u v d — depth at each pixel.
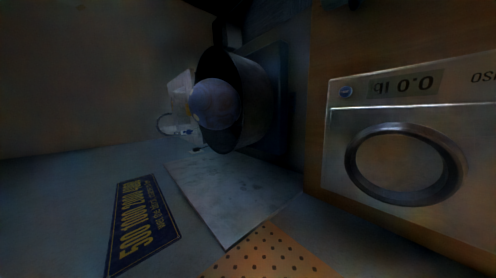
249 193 0.488
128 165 0.827
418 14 0.247
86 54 1.203
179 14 1.593
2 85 1.002
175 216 0.412
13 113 1.038
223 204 0.436
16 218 0.439
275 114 0.576
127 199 0.495
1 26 0.980
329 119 0.337
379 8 0.278
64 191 0.573
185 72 1.103
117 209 0.446
